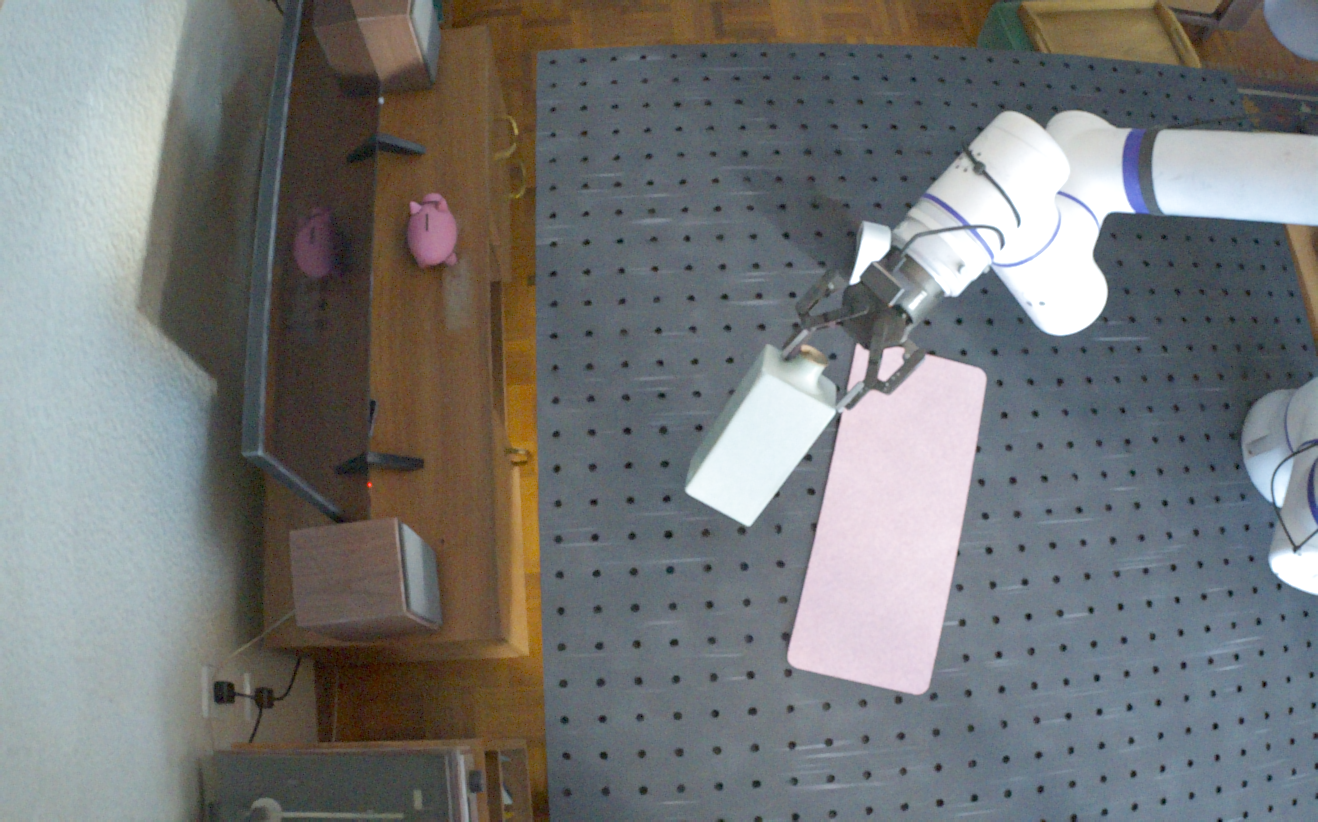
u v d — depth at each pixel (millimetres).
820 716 1363
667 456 1465
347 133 1583
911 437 1469
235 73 1734
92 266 1199
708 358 1505
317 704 2005
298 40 1307
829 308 1527
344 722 2063
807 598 1406
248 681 1636
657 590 1412
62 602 1071
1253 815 1304
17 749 920
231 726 1551
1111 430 1474
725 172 1592
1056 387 1493
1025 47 2116
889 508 1440
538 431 1475
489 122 1929
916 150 1606
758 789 1336
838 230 1564
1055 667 1377
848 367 1501
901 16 2559
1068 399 1488
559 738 1356
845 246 1556
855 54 1660
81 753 1060
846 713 1364
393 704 2075
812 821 1323
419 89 1903
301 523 1673
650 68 1649
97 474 1194
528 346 2293
